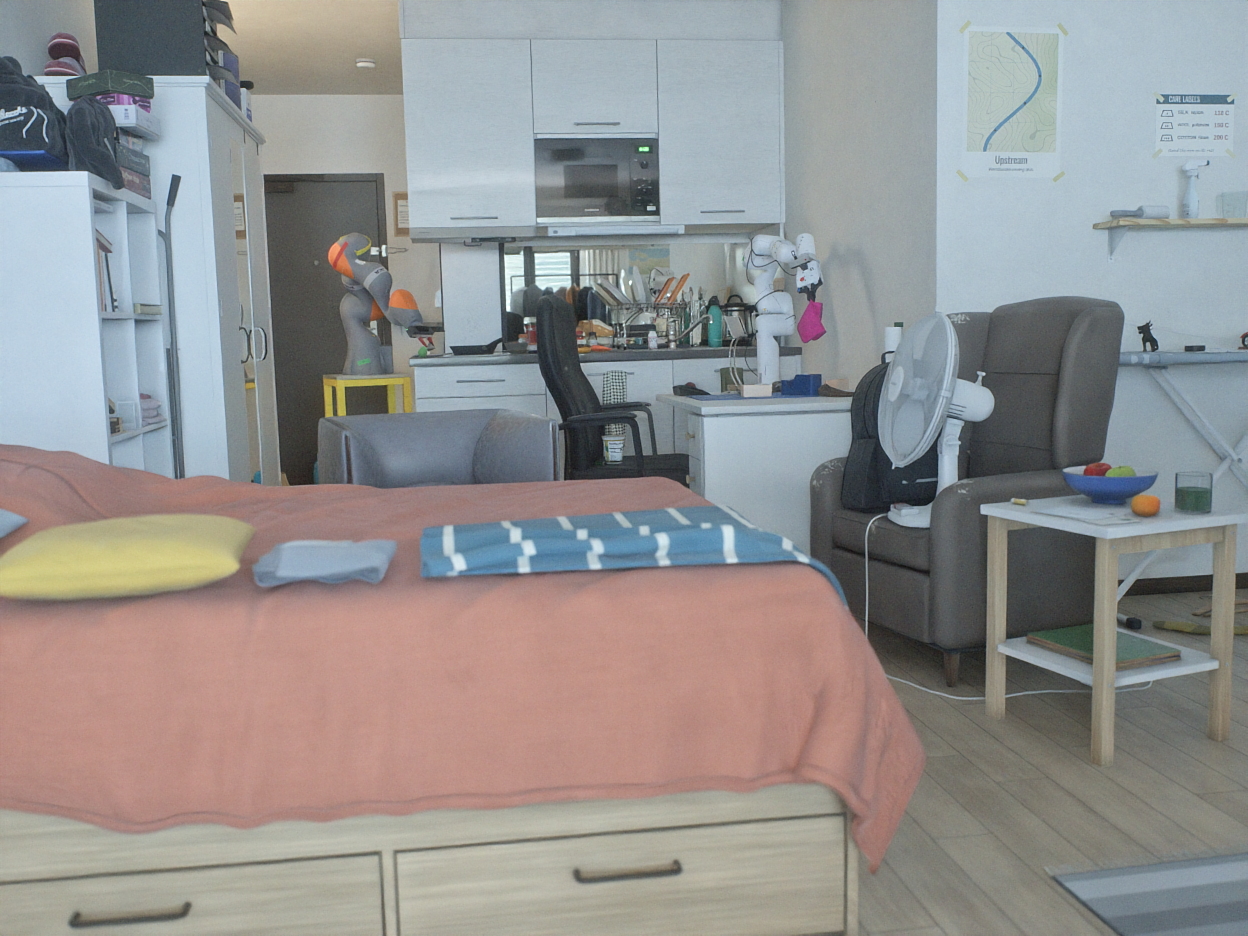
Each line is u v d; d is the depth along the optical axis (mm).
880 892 2100
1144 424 4212
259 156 5208
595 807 1844
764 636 1843
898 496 3559
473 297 6233
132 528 1915
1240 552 4323
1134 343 4172
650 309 6099
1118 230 4063
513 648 1794
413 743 1755
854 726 1785
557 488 3016
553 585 1876
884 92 4439
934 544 3199
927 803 2482
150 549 1778
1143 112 4081
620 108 5620
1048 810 2429
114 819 1695
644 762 1803
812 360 5459
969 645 3247
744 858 1888
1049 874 2149
